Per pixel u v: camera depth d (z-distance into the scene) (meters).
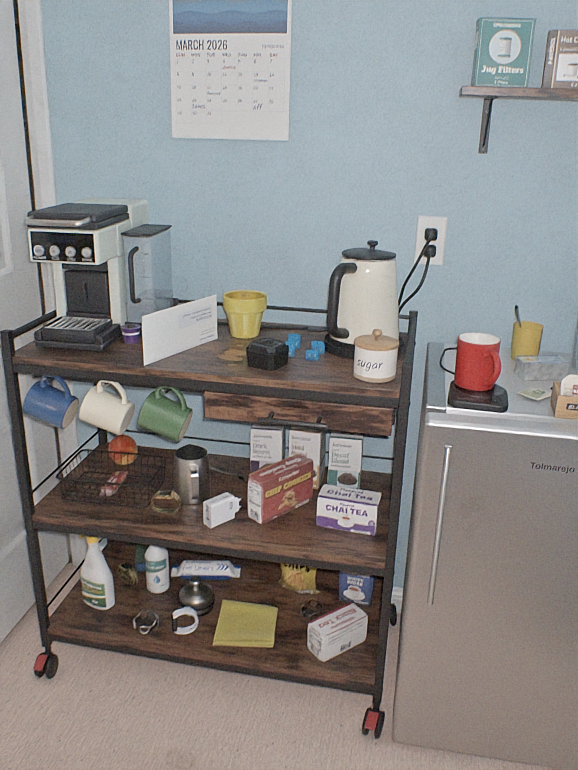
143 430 2.005
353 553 1.505
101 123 1.722
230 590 1.899
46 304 1.916
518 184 1.584
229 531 1.575
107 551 2.056
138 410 1.985
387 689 1.756
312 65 1.582
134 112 1.697
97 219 1.428
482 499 1.300
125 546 2.083
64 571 2.187
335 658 1.663
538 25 1.466
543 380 1.469
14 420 1.530
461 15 1.488
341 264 1.434
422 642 1.438
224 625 1.742
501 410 1.284
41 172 1.780
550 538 1.300
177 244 1.793
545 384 1.447
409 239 1.675
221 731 1.621
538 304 1.668
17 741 1.574
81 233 1.434
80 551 2.185
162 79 1.657
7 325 1.766
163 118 1.689
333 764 1.542
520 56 1.415
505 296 1.677
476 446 1.266
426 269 1.610
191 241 1.783
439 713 1.494
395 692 1.591
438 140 1.586
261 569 1.992
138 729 1.620
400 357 1.530
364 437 1.877
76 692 1.721
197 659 1.671
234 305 1.594
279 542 1.538
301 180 1.677
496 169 1.583
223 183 1.716
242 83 1.620
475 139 1.569
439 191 1.624
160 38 1.625
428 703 1.490
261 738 1.605
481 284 1.678
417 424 1.835
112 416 1.491
